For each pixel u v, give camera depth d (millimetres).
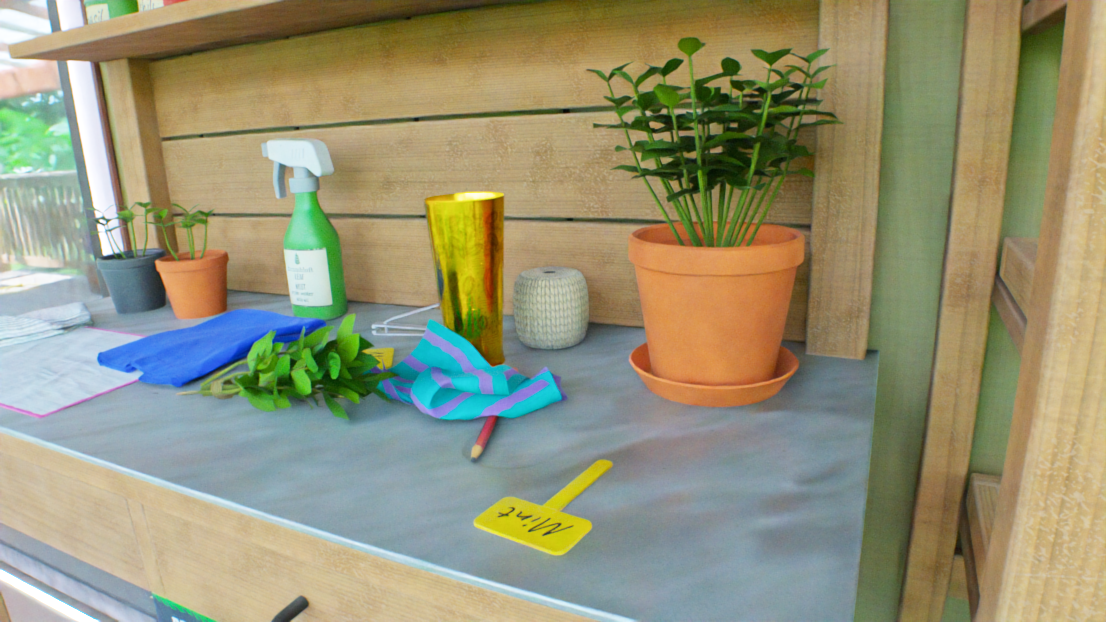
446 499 426
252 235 984
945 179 609
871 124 573
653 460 463
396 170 842
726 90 650
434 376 581
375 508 418
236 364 589
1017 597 237
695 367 543
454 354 639
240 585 504
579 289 690
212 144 973
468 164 796
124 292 910
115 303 922
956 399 613
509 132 762
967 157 559
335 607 458
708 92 484
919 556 665
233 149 957
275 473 465
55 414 581
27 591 1733
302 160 797
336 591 453
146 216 954
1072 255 204
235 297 987
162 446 512
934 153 607
